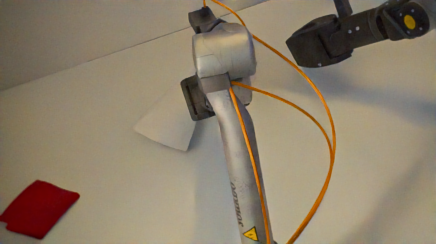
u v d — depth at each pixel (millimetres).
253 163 1003
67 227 1419
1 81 1782
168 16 1874
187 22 1906
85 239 1390
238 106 1004
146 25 1862
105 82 1770
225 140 1022
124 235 1386
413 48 1731
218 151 1535
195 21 1391
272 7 1941
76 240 1390
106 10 1796
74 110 1700
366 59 1719
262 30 1863
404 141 1493
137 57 1836
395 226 1327
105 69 1812
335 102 1613
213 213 1403
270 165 1485
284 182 1444
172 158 1535
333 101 1616
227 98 994
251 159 1001
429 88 1612
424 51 1717
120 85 1753
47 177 1535
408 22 1374
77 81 1787
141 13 1839
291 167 1473
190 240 1358
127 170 1523
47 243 1393
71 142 1613
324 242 1318
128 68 1804
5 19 1705
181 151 1548
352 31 1482
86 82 1779
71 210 1453
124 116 1661
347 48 1513
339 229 1337
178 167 1512
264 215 1032
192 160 1523
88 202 1464
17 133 1659
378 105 1588
